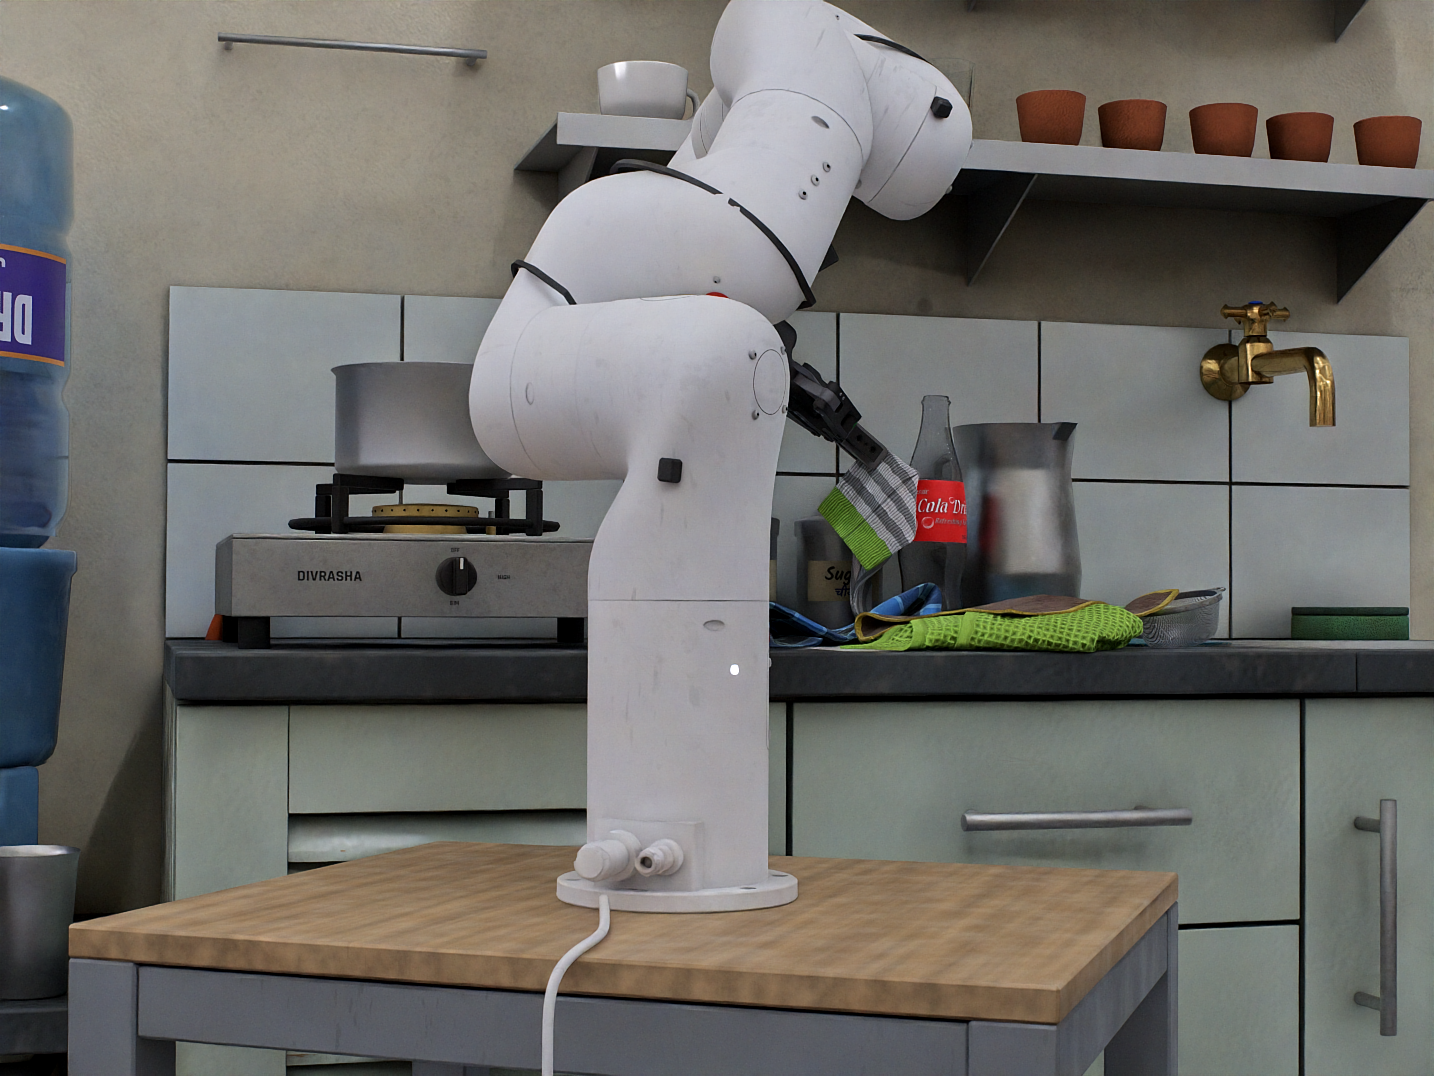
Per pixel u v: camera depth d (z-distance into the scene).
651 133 1.760
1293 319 2.133
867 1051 0.903
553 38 1.948
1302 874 1.585
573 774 1.443
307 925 1.032
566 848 1.364
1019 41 2.065
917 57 1.452
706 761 1.098
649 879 1.093
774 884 1.116
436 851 1.343
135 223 1.850
